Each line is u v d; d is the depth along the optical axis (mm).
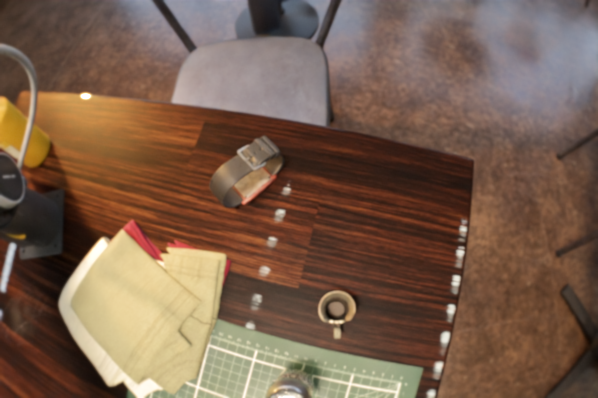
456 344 1016
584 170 1170
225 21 1513
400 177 403
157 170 426
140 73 1449
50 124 470
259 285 374
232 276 379
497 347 996
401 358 339
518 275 1068
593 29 1450
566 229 1101
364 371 335
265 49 865
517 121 1259
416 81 1338
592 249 1063
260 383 337
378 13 1475
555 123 1248
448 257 370
